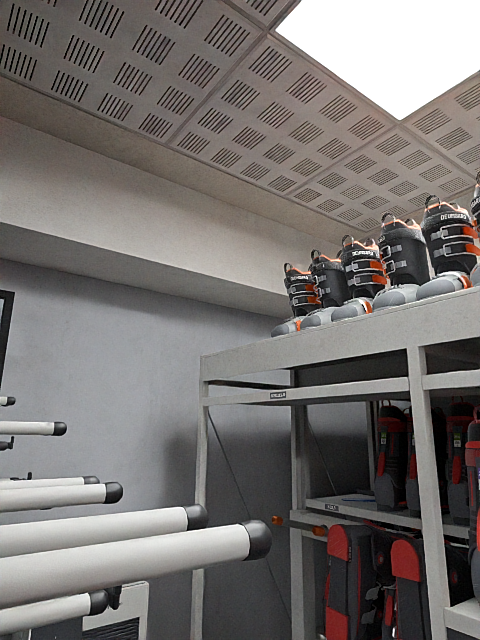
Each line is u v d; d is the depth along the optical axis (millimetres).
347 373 1772
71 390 1769
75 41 1187
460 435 1457
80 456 1740
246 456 2222
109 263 1750
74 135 1567
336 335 1167
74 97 1387
